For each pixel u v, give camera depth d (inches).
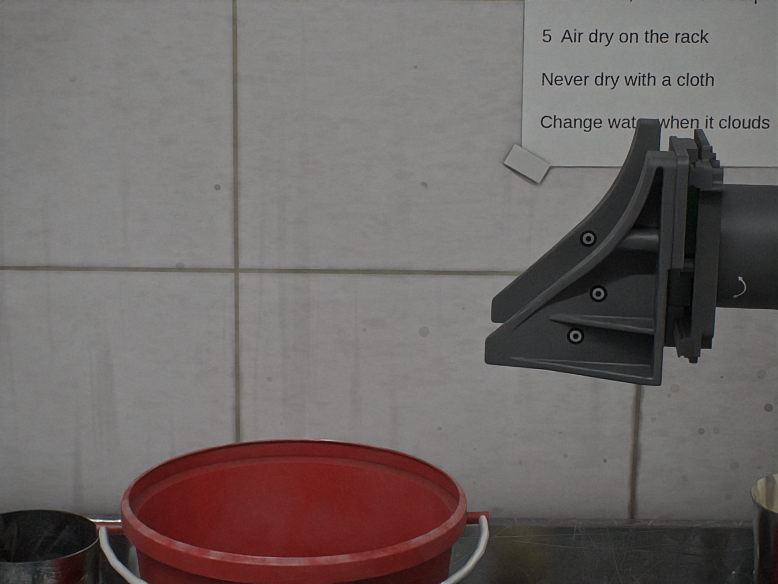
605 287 30.31
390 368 51.19
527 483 52.10
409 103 49.28
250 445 49.01
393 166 49.72
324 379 51.26
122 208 49.96
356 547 49.12
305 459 49.24
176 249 50.27
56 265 50.36
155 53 48.88
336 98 49.23
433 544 42.44
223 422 51.56
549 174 49.80
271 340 50.95
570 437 51.75
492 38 48.84
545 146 49.56
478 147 49.60
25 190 49.81
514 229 50.19
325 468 49.08
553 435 51.73
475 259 50.40
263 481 49.04
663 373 51.29
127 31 48.72
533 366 30.81
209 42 48.81
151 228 50.11
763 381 51.37
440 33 48.80
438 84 49.15
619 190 33.04
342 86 49.15
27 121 49.32
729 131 49.48
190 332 50.88
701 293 30.36
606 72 49.03
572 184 49.88
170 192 49.85
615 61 48.95
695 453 51.90
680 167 28.96
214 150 49.57
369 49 48.90
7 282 50.47
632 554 52.01
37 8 48.55
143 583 41.86
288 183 49.82
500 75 49.10
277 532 49.33
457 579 42.56
